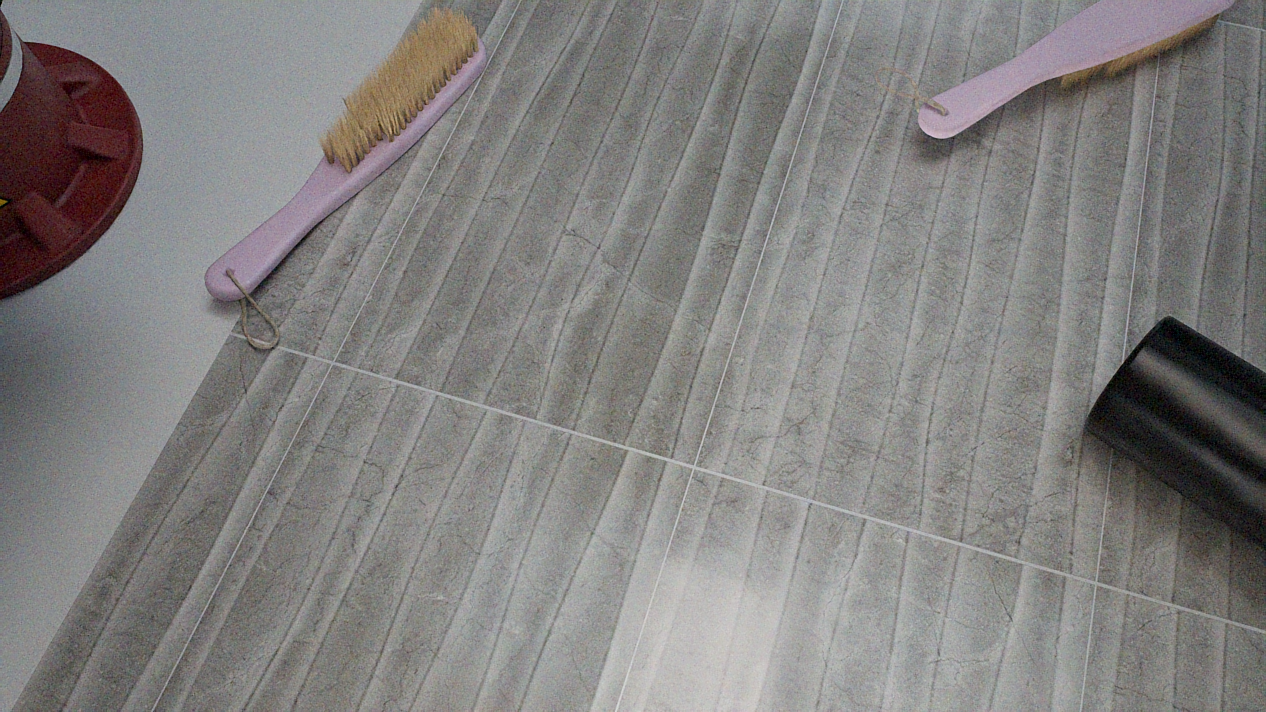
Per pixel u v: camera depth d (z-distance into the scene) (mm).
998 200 689
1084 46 703
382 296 658
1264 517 530
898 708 539
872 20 766
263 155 714
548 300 656
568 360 636
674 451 607
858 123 721
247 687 546
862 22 765
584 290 659
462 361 636
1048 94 732
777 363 634
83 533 589
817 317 649
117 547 582
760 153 709
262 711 541
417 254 672
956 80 738
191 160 712
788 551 579
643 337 643
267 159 712
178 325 652
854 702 541
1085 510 588
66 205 682
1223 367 546
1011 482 597
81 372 637
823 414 617
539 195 694
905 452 606
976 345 639
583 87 738
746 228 680
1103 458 603
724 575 572
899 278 662
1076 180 697
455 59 725
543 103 731
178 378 634
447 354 638
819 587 569
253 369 634
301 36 765
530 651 554
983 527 584
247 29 769
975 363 633
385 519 589
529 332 645
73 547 585
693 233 679
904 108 727
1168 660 549
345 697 544
